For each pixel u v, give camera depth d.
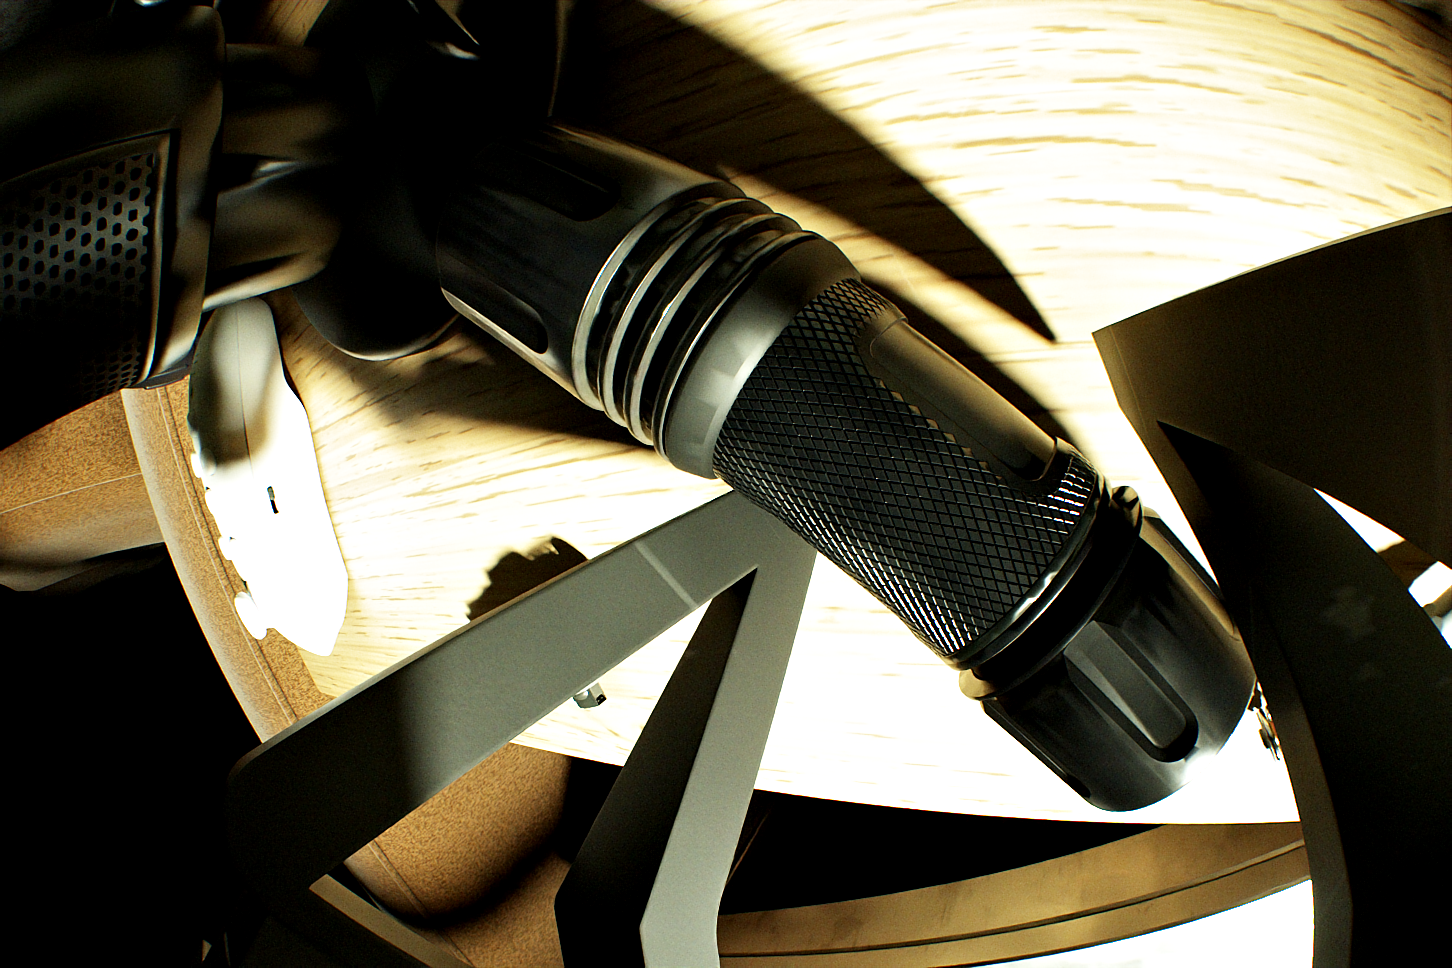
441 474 0.126
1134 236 0.051
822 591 0.097
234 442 0.122
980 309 0.065
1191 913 0.148
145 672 1.959
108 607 1.693
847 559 0.057
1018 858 0.518
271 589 0.144
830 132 0.061
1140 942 0.160
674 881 0.055
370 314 0.097
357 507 0.151
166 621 0.990
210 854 2.081
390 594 0.164
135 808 1.790
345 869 2.517
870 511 0.051
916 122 0.056
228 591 0.254
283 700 0.284
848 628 0.098
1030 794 0.096
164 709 2.046
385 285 0.092
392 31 0.061
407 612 0.163
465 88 0.064
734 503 0.071
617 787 0.066
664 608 0.060
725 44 0.058
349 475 0.146
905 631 0.093
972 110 0.052
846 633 0.099
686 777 0.059
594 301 0.053
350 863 0.348
